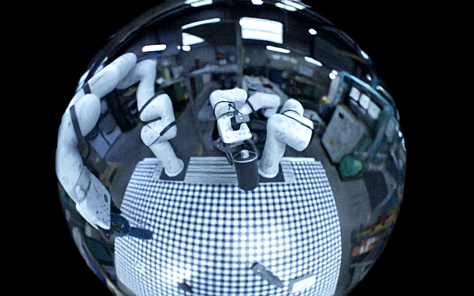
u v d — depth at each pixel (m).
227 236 0.429
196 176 0.587
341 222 0.877
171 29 2.098
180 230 0.440
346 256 0.484
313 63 3.449
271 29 2.440
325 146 1.646
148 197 0.540
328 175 1.385
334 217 0.403
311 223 0.419
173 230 0.437
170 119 0.374
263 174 0.557
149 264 0.290
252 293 0.234
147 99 0.305
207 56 4.255
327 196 0.493
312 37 1.784
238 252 0.381
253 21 0.728
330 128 1.434
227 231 0.444
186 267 0.323
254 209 0.503
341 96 0.956
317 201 0.487
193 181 0.591
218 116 0.370
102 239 0.577
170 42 3.068
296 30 1.907
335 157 1.361
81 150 0.759
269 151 0.441
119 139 2.435
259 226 0.450
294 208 0.485
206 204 0.527
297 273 0.266
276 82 4.938
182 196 0.553
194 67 2.876
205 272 0.316
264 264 0.333
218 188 0.580
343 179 1.229
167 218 0.473
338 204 1.059
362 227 0.613
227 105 0.362
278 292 0.214
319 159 1.599
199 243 0.406
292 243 0.377
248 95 1.131
